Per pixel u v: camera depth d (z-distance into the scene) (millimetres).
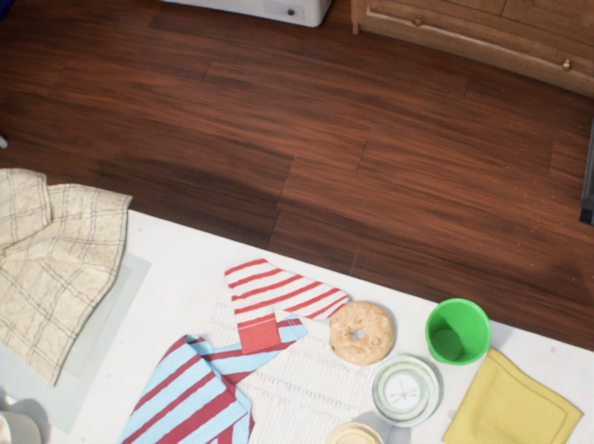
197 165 1668
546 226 1608
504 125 1704
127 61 1790
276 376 754
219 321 775
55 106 1746
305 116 1712
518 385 742
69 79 1777
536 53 1584
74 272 762
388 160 1667
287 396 746
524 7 1423
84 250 775
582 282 1560
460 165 1663
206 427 723
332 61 1773
